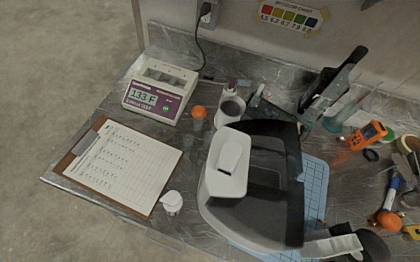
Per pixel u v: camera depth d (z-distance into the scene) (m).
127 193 0.569
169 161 0.628
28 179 1.423
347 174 0.659
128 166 0.609
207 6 0.648
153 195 0.572
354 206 0.606
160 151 0.643
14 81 1.859
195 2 0.731
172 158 0.634
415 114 0.747
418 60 0.634
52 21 2.356
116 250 1.247
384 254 0.475
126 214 0.545
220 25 0.766
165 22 0.837
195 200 0.578
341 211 0.595
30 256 1.198
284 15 0.661
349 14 0.603
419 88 0.698
